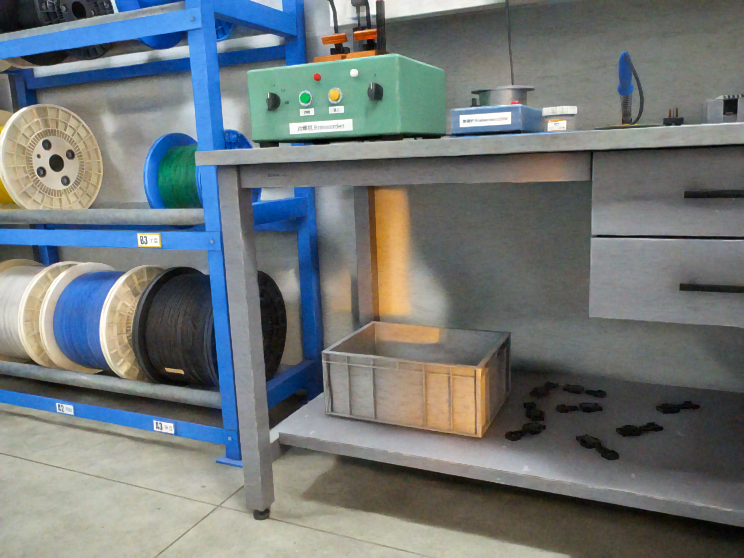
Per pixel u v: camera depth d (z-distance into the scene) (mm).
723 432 1394
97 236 1810
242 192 1327
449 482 1601
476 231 1858
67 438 1959
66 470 1751
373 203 1929
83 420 2093
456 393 1416
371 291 1948
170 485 1645
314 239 2069
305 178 1250
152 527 1458
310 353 2125
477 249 1867
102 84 2357
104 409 1935
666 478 1213
